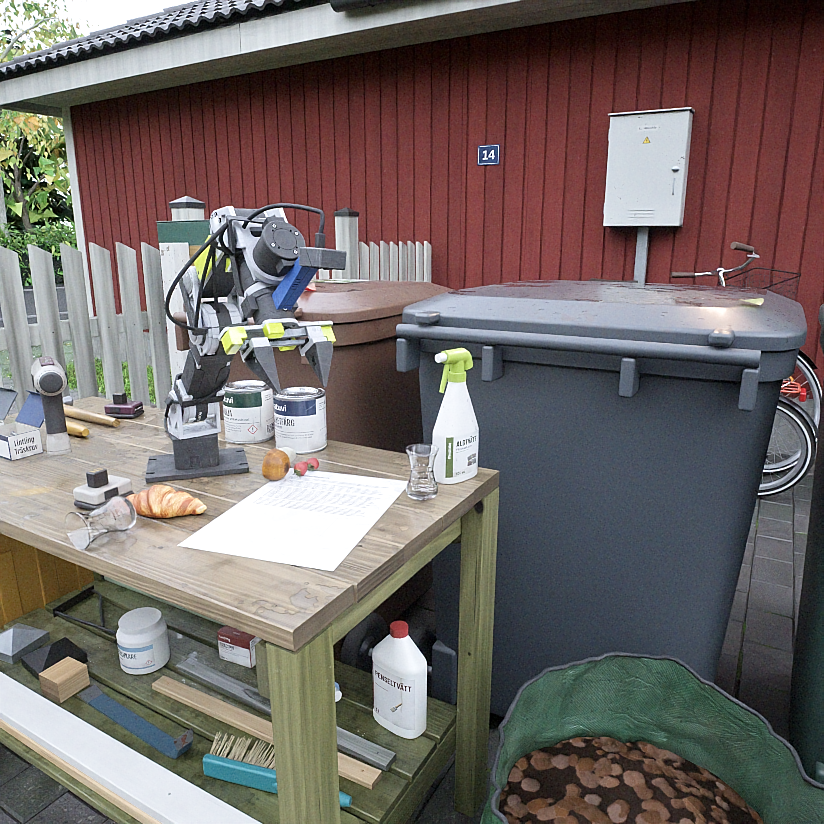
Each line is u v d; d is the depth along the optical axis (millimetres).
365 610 920
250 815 1060
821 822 866
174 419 1160
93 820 1319
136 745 1208
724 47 3341
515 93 3934
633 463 1205
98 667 1433
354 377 1564
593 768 1047
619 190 3636
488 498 1159
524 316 1219
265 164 4995
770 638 1940
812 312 3421
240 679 1399
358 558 866
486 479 1154
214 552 882
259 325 838
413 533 941
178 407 1138
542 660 1437
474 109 4084
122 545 900
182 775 1140
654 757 1072
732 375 1071
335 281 1839
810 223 3333
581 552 1312
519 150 4003
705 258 3623
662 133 3460
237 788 1114
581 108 3766
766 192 3401
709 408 1116
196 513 996
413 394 1822
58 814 1331
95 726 1255
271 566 844
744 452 1131
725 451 1130
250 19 4239
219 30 4378
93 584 1785
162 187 5602
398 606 1952
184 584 799
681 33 3424
